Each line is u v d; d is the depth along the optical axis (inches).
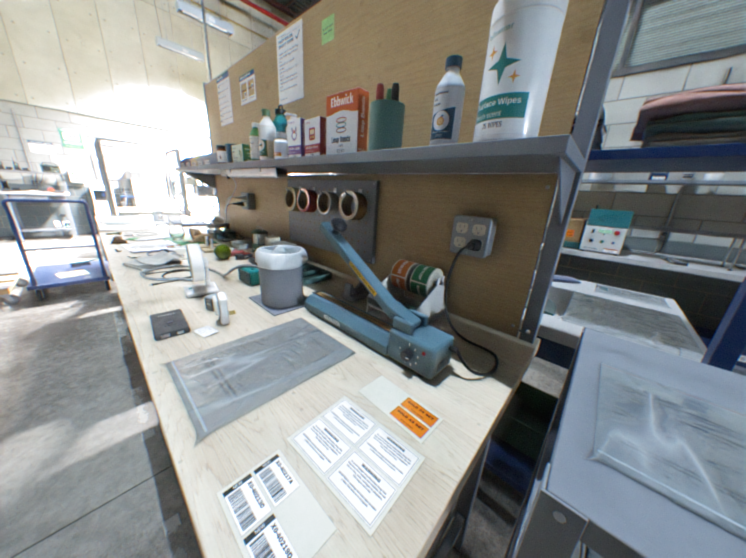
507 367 22.36
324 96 40.43
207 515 11.03
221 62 260.17
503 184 25.51
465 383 20.05
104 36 202.56
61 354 72.45
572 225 88.73
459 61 18.94
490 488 45.73
